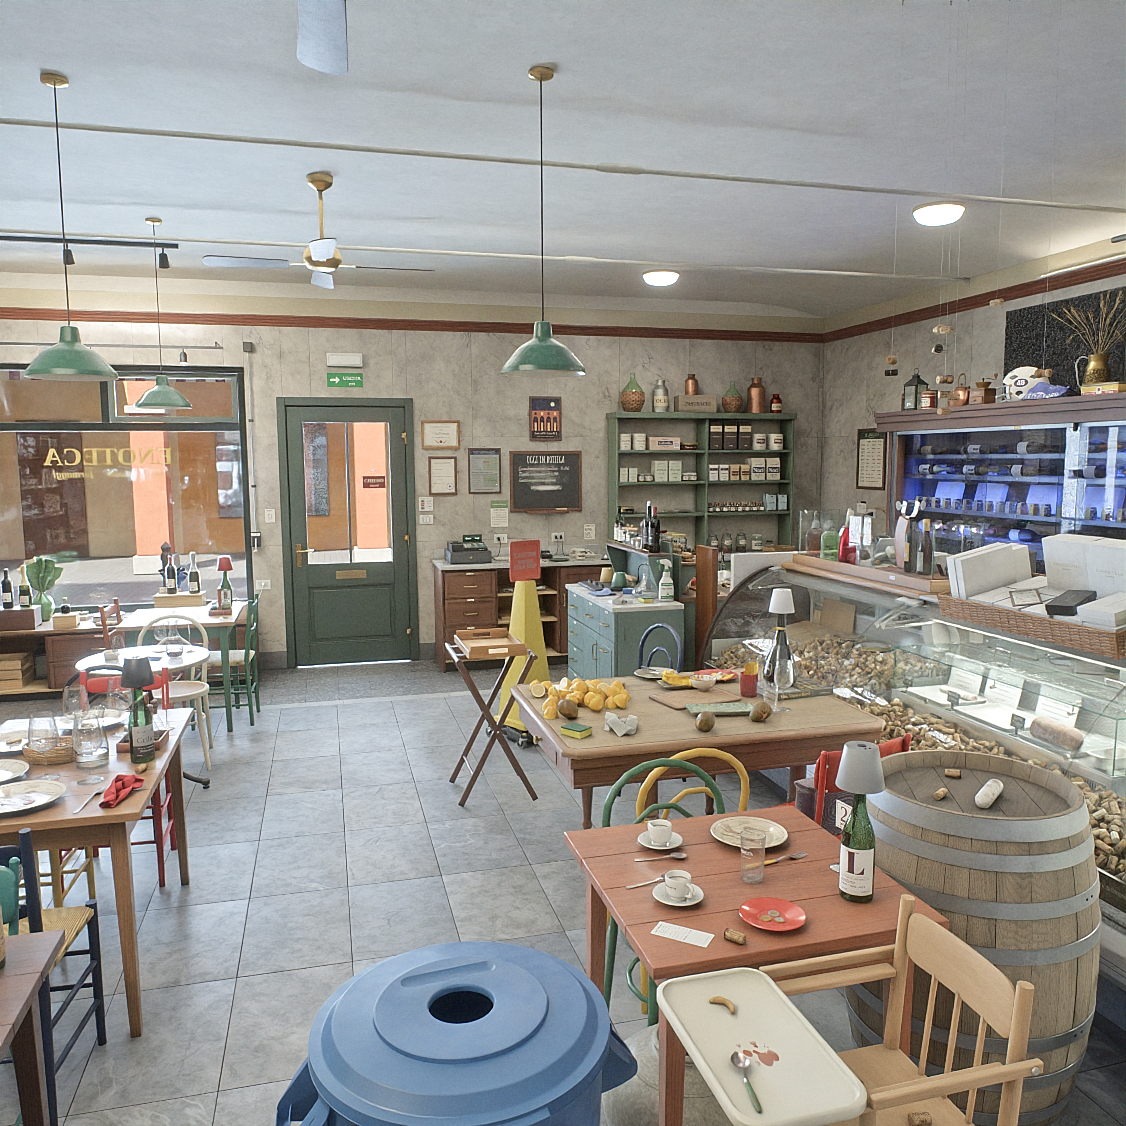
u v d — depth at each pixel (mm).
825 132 4114
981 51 3285
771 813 2670
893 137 4179
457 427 8028
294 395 7654
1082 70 3444
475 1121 1492
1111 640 2985
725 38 3185
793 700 3916
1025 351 6309
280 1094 2570
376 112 3850
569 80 3536
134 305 7258
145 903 3692
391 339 7810
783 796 4797
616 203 5255
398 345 7830
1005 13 3000
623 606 5582
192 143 4202
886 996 2124
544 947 3350
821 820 3059
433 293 7857
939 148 4328
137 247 6236
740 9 2977
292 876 3932
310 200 5150
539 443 8251
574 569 7864
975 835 2249
